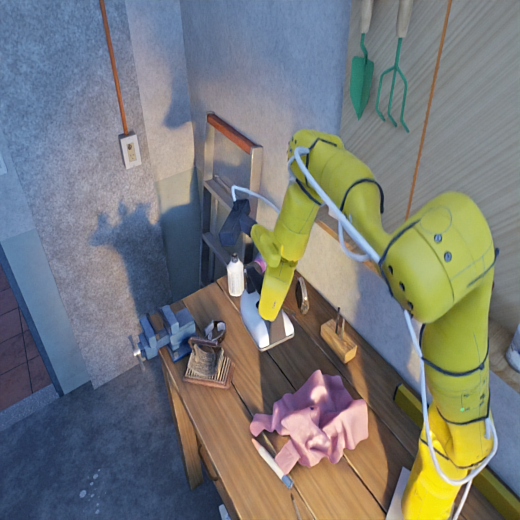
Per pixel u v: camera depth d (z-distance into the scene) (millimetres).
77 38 1482
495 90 688
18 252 1747
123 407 2151
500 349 761
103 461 1937
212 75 1651
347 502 900
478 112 725
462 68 727
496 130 706
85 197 1753
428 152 843
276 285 722
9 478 1888
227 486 934
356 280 1207
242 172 1667
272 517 883
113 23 1535
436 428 692
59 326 2021
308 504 900
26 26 1374
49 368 2084
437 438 699
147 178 1899
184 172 2095
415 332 1048
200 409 1084
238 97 1514
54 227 1724
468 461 647
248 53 1365
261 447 984
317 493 916
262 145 1462
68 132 1600
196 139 2009
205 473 1884
